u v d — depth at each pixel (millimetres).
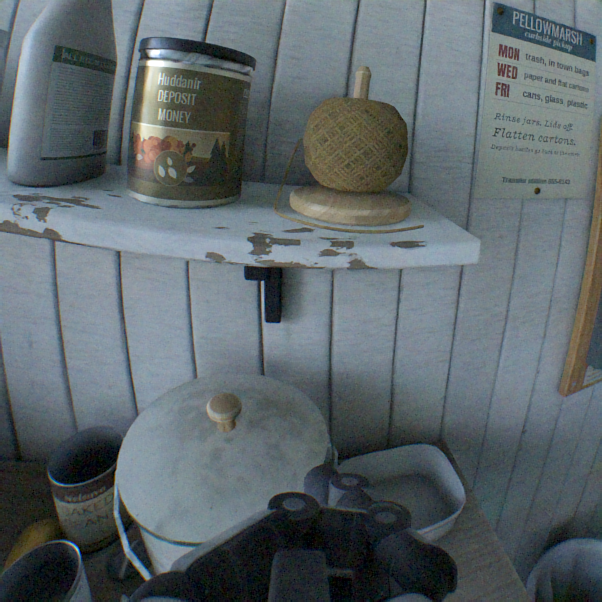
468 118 449
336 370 367
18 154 155
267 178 357
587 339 494
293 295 357
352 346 377
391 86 415
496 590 188
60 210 142
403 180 414
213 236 174
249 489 161
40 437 214
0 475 174
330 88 388
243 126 262
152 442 173
